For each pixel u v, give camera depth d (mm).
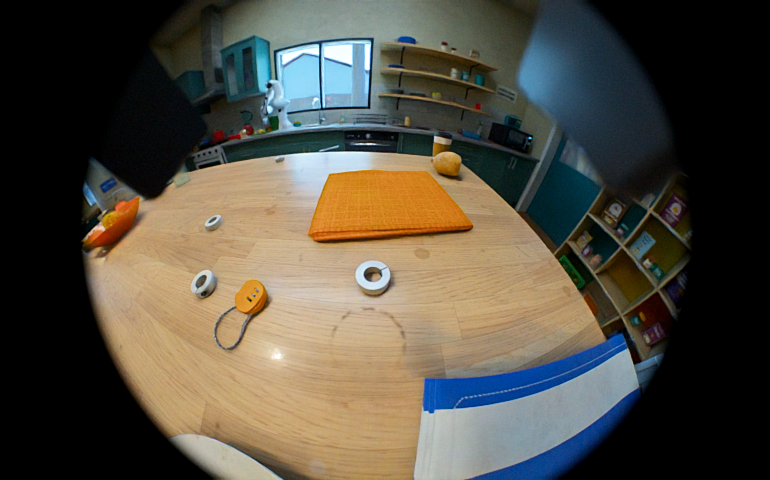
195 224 203
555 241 1573
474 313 139
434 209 261
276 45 1078
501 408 60
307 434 52
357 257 190
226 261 157
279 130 1556
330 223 214
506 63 1264
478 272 180
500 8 711
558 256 1218
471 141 1555
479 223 262
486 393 72
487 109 1758
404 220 229
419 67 1469
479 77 1358
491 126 1854
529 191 1930
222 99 1357
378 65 1455
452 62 1388
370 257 191
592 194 1005
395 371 99
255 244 188
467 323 131
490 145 1566
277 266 166
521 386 69
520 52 1095
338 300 145
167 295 92
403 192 300
